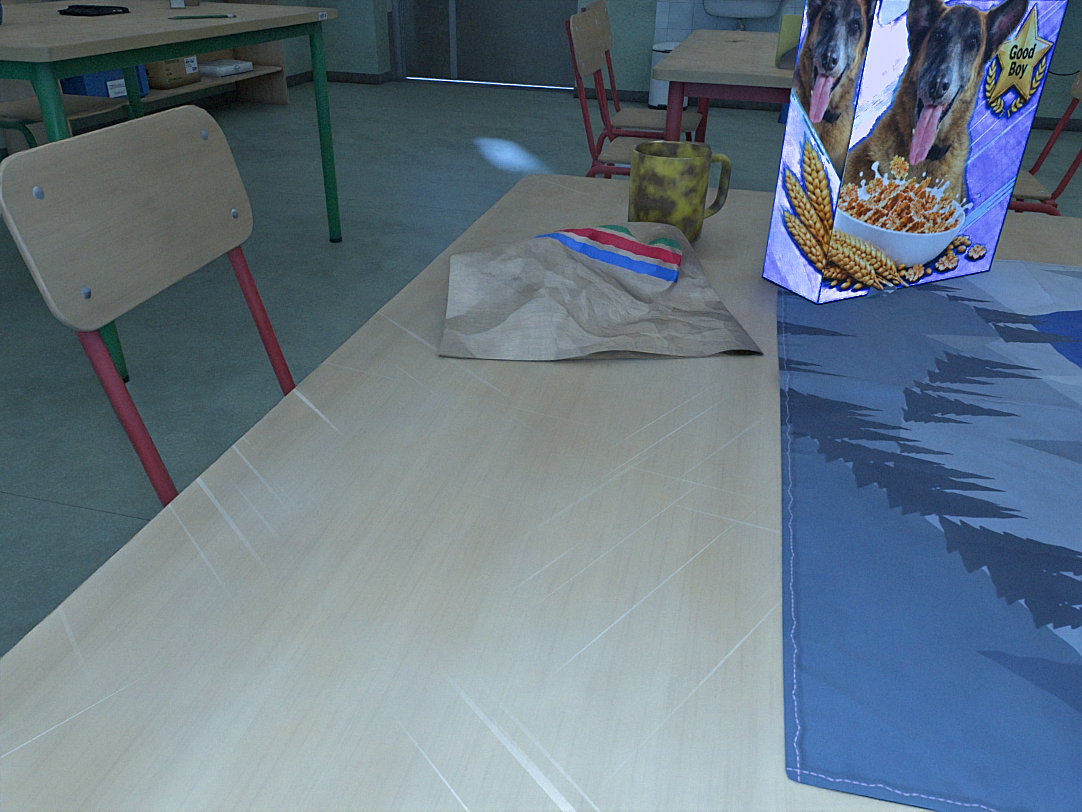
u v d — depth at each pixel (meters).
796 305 0.695
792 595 0.383
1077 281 0.765
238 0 4.846
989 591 0.388
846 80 0.621
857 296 0.711
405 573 0.390
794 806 0.289
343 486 0.451
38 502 1.500
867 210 0.671
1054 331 0.661
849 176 0.646
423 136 4.373
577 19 2.233
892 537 0.422
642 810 0.286
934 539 0.422
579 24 2.250
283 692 0.327
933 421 0.528
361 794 0.289
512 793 0.291
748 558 0.406
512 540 0.414
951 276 0.757
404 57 6.086
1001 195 0.739
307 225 2.976
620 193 0.998
